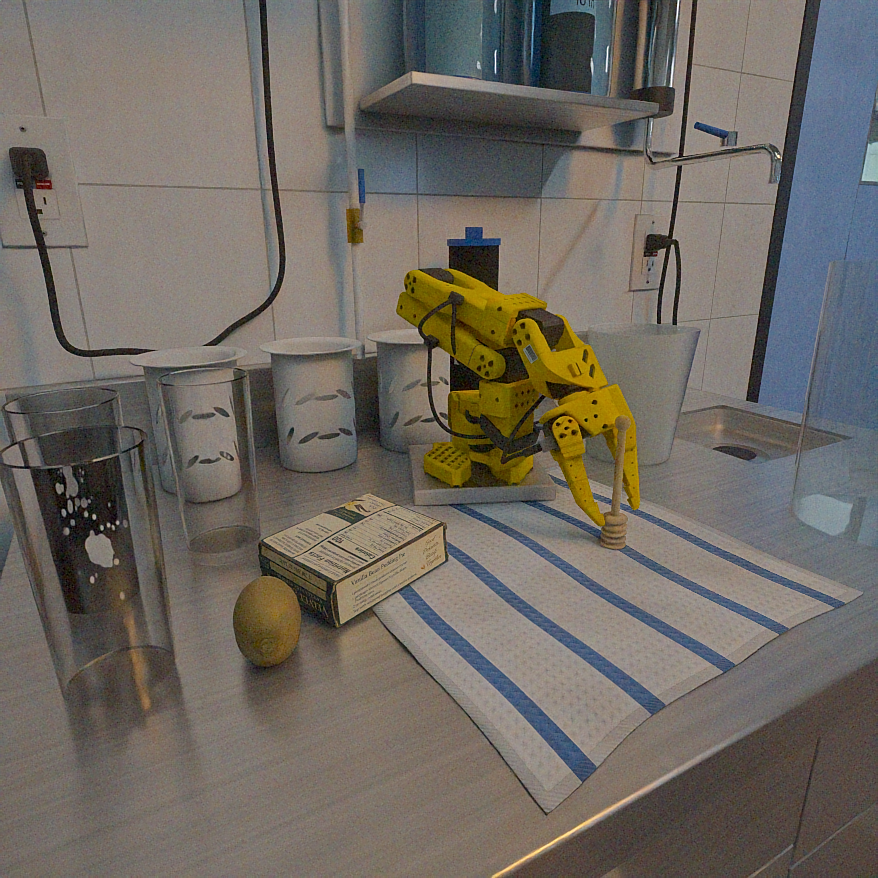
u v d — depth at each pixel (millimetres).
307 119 690
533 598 419
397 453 716
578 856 259
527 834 253
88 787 278
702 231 1037
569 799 269
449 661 356
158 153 630
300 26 662
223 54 634
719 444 833
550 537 505
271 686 340
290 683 342
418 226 788
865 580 438
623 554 476
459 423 592
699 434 882
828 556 471
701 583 435
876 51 1214
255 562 473
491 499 569
